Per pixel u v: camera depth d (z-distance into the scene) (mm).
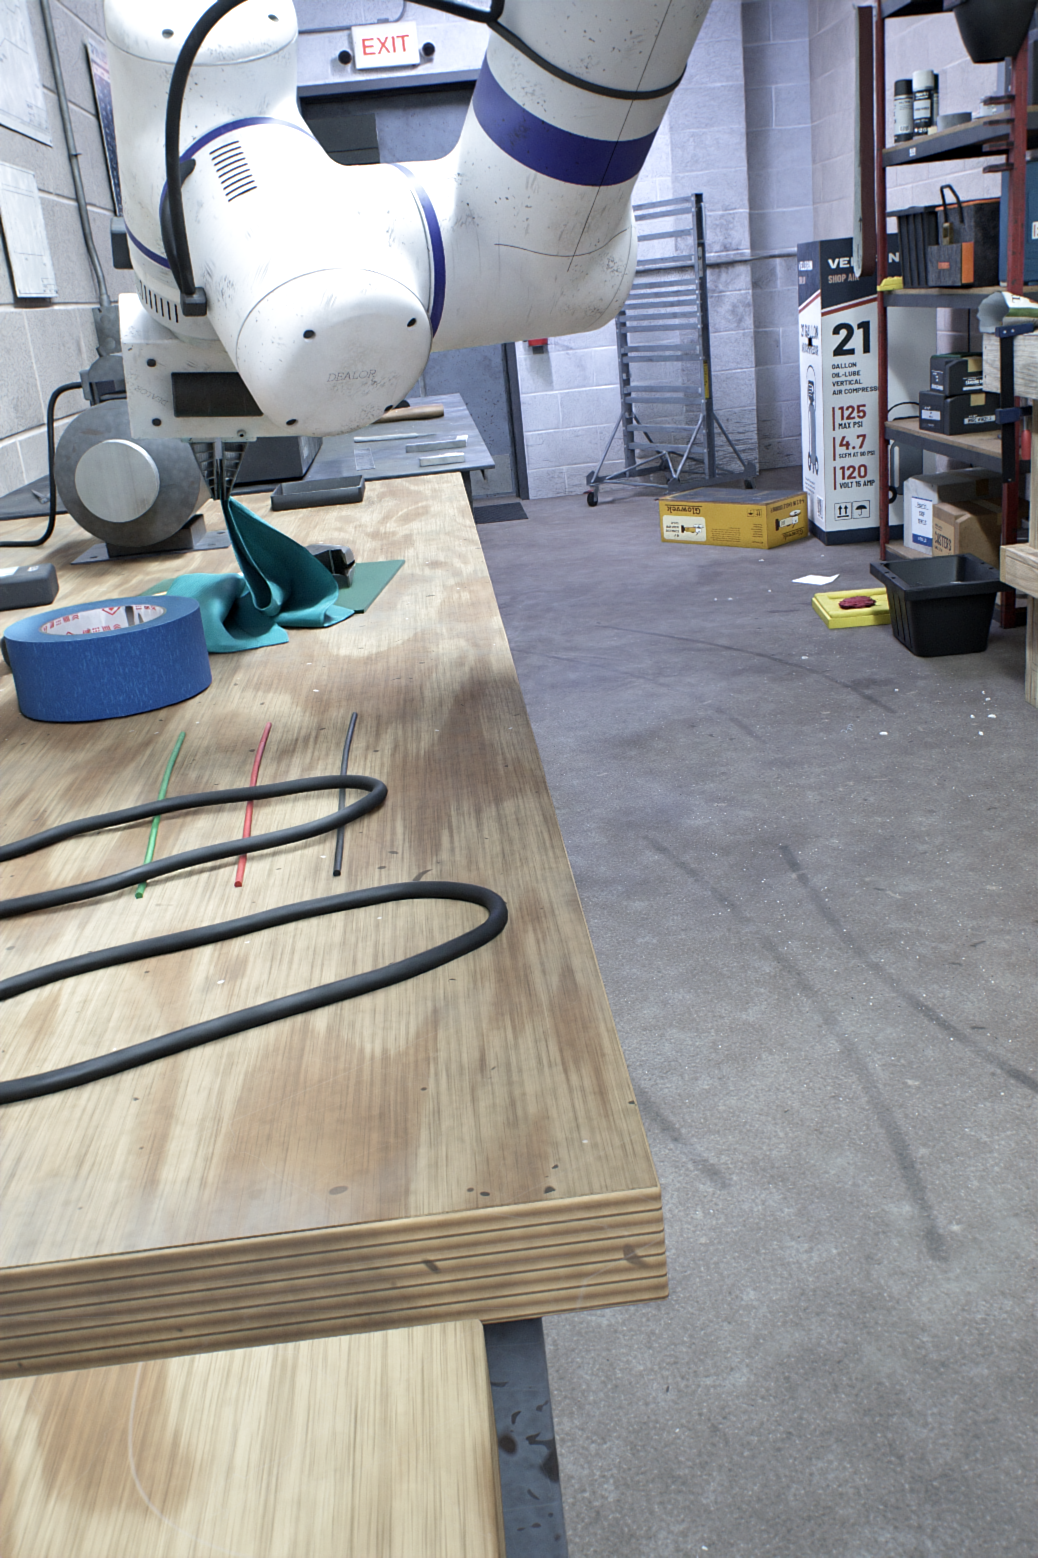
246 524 1063
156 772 753
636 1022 2238
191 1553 274
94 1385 320
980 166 5356
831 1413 1445
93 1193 392
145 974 520
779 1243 1702
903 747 3344
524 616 5058
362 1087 431
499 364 7725
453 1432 297
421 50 6970
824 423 5575
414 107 7273
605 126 696
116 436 1364
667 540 6162
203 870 613
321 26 6962
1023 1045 2065
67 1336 372
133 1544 278
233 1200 382
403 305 694
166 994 503
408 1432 298
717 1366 1522
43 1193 394
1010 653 4007
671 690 3986
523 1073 429
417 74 7052
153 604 930
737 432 7759
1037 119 3804
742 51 7134
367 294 679
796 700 3781
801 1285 1629
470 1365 315
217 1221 374
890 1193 1772
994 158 5223
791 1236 1712
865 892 2609
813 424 5766
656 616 4859
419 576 1206
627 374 7273
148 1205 384
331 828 632
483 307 765
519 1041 448
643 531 6481
